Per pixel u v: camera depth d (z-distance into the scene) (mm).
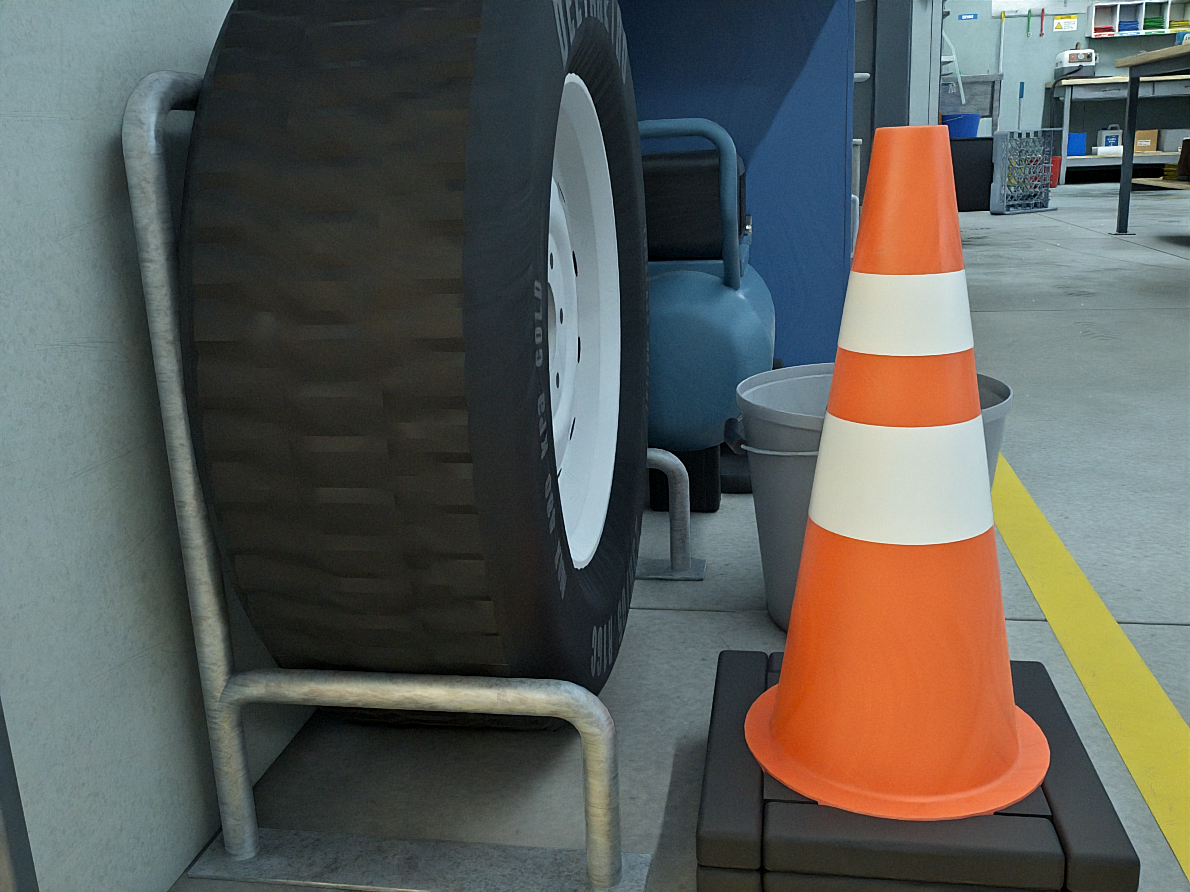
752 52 1970
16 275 641
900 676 720
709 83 1996
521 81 691
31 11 653
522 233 677
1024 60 10223
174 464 750
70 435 690
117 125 738
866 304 707
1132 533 1424
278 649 779
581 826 860
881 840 692
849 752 739
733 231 1406
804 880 705
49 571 671
